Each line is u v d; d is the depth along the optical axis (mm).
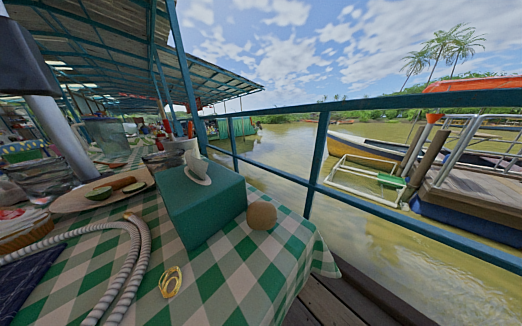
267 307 102
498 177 1567
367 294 562
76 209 199
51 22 1954
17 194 237
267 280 118
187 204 128
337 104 441
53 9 1633
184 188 157
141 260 129
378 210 449
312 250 181
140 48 2814
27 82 227
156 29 2227
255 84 4822
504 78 1453
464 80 1700
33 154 377
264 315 98
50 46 2503
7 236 136
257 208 158
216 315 97
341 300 563
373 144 3705
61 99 6162
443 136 1301
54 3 1618
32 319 89
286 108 607
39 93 244
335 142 3806
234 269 128
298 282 166
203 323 92
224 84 4900
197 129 1653
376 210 451
